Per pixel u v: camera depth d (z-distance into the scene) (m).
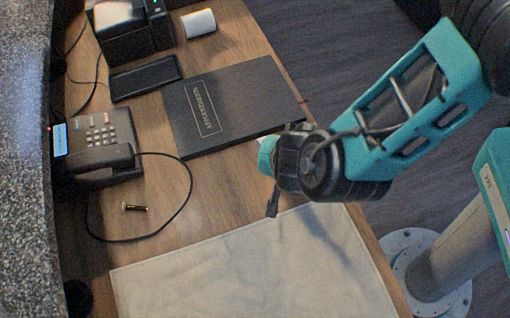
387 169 0.358
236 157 0.810
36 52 0.606
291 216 0.735
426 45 0.294
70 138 0.803
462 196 1.542
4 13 0.700
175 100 0.874
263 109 0.844
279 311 0.645
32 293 0.388
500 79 0.242
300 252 0.697
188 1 1.079
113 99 0.895
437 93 0.283
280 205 0.749
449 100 0.280
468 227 0.810
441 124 1.743
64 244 0.729
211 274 0.686
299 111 0.836
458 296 1.280
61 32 1.091
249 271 0.685
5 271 0.402
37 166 0.478
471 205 0.817
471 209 0.806
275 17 2.195
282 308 0.647
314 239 0.708
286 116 0.831
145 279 0.685
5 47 0.629
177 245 0.719
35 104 0.538
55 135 0.801
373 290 0.650
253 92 0.871
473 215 0.787
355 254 0.688
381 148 0.328
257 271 0.684
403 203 1.549
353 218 0.725
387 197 1.569
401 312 0.625
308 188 0.399
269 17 2.198
